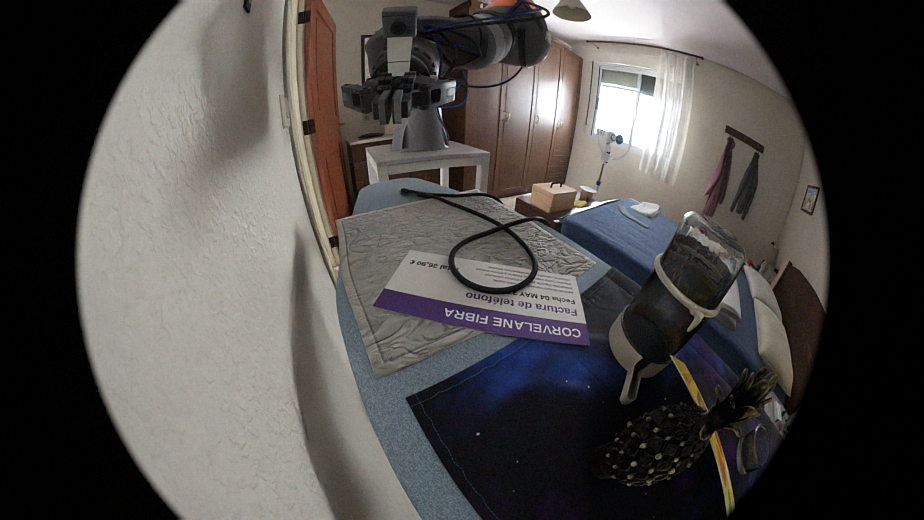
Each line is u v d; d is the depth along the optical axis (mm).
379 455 271
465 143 2032
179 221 56
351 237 311
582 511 63
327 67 1083
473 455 107
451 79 187
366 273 248
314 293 379
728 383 93
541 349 173
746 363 316
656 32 776
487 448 111
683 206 1699
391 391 144
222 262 98
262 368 108
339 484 107
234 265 114
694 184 1481
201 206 78
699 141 1225
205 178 81
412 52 213
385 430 119
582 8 668
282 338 164
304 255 387
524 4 273
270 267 190
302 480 73
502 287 223
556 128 2494
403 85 156
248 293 127
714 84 696
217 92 77
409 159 662
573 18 863
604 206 1435
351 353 167
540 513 69
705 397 97
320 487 83
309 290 346
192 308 58
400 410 132
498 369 160
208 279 78
